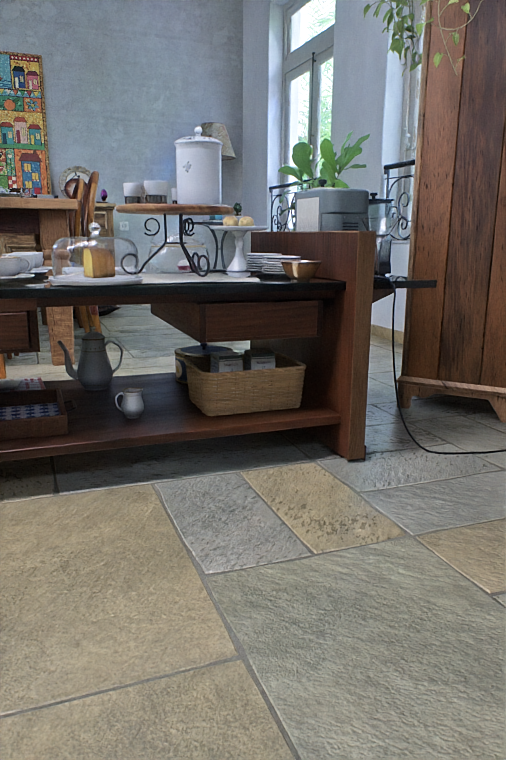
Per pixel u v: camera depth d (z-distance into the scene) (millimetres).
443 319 2130
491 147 1946
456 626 998
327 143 3290
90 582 1115
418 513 1406
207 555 1213
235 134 5887
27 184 5240
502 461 1737
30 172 5234
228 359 1742
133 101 5494
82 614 1021
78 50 5246
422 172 2065
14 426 1483
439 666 905
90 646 942
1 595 1072
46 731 781
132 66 5426
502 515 1399
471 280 2058
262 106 5396
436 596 1081
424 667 902
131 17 5335
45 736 773
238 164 5963
